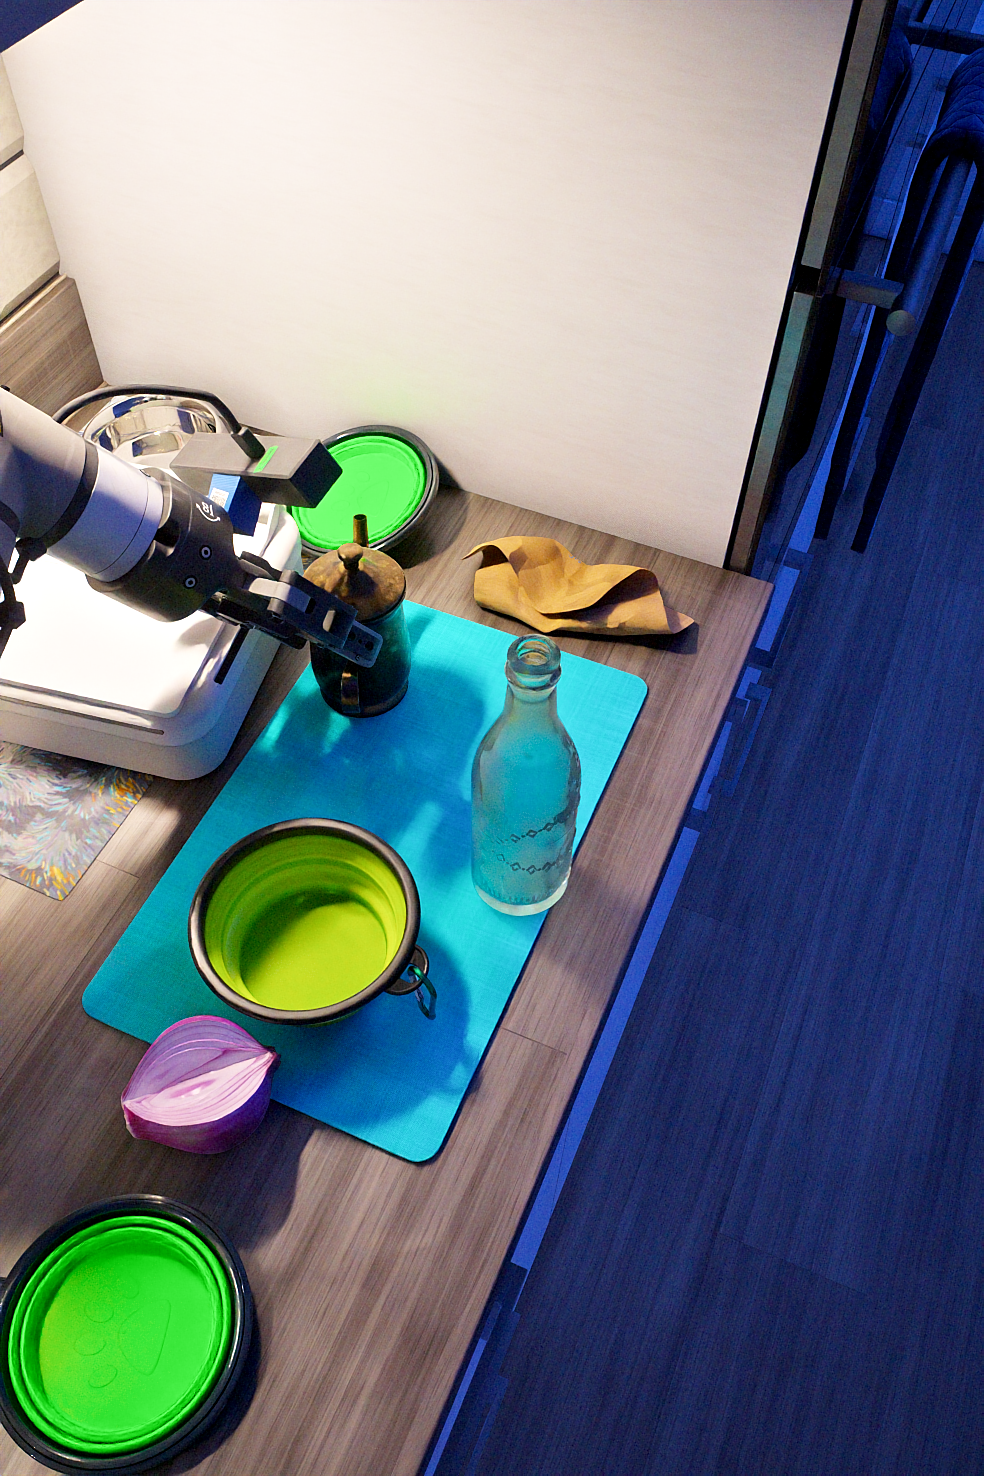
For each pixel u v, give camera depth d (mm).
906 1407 1365
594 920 725
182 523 623
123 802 771
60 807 768
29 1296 583
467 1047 672
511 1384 1376
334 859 708
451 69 698
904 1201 1508
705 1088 1596
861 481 2342
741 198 686
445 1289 597
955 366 2577
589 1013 689
